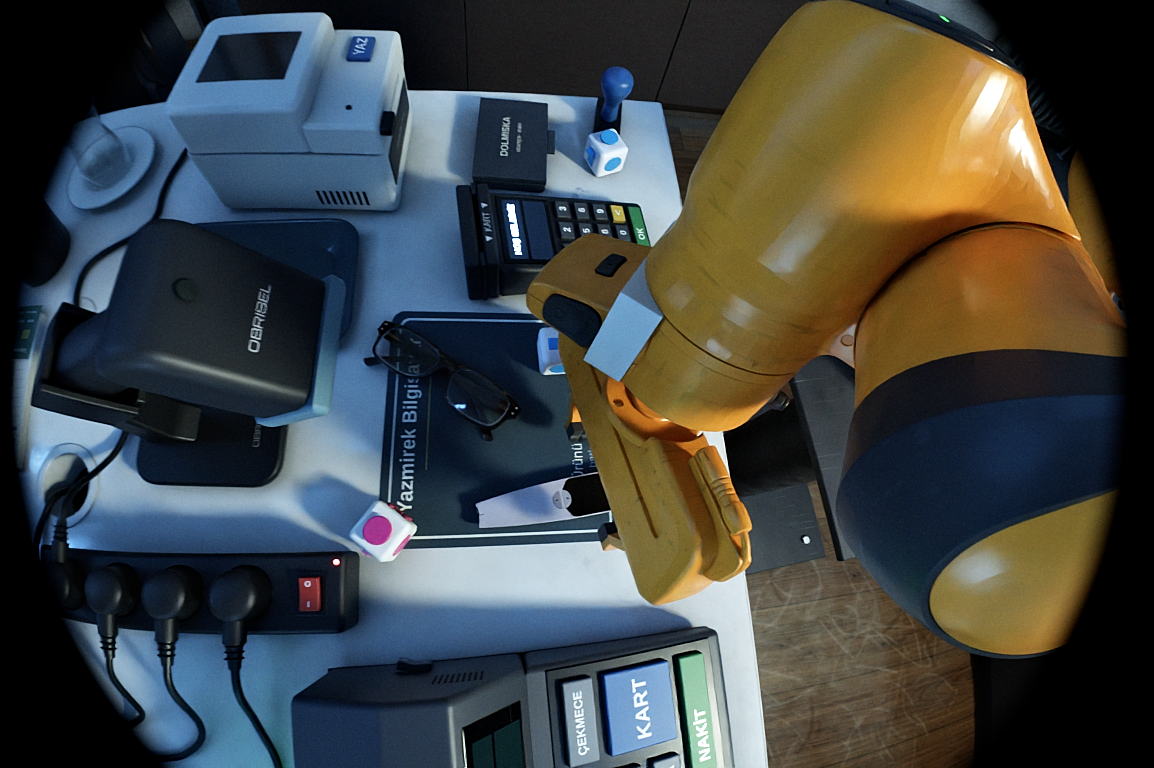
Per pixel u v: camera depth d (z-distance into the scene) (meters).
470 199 0.401
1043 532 0.087
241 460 0.350
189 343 0.170
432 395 0.403
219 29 0.349
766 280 0.166
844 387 0.570
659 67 1.350
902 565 0.114
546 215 0.427
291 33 0.354
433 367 0.392
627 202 0.496
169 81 0.788
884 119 0.123
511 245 0.404
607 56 1.308
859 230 0.143
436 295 0.433
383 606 0.347
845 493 0.133
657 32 1.242
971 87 0.111
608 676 0.303
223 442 0.353
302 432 0.379
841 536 0.509
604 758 0.288
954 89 0.112
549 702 0.289
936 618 0.114
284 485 0.364
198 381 0.175
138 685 0.299
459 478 0.384
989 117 0.116
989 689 1.069
